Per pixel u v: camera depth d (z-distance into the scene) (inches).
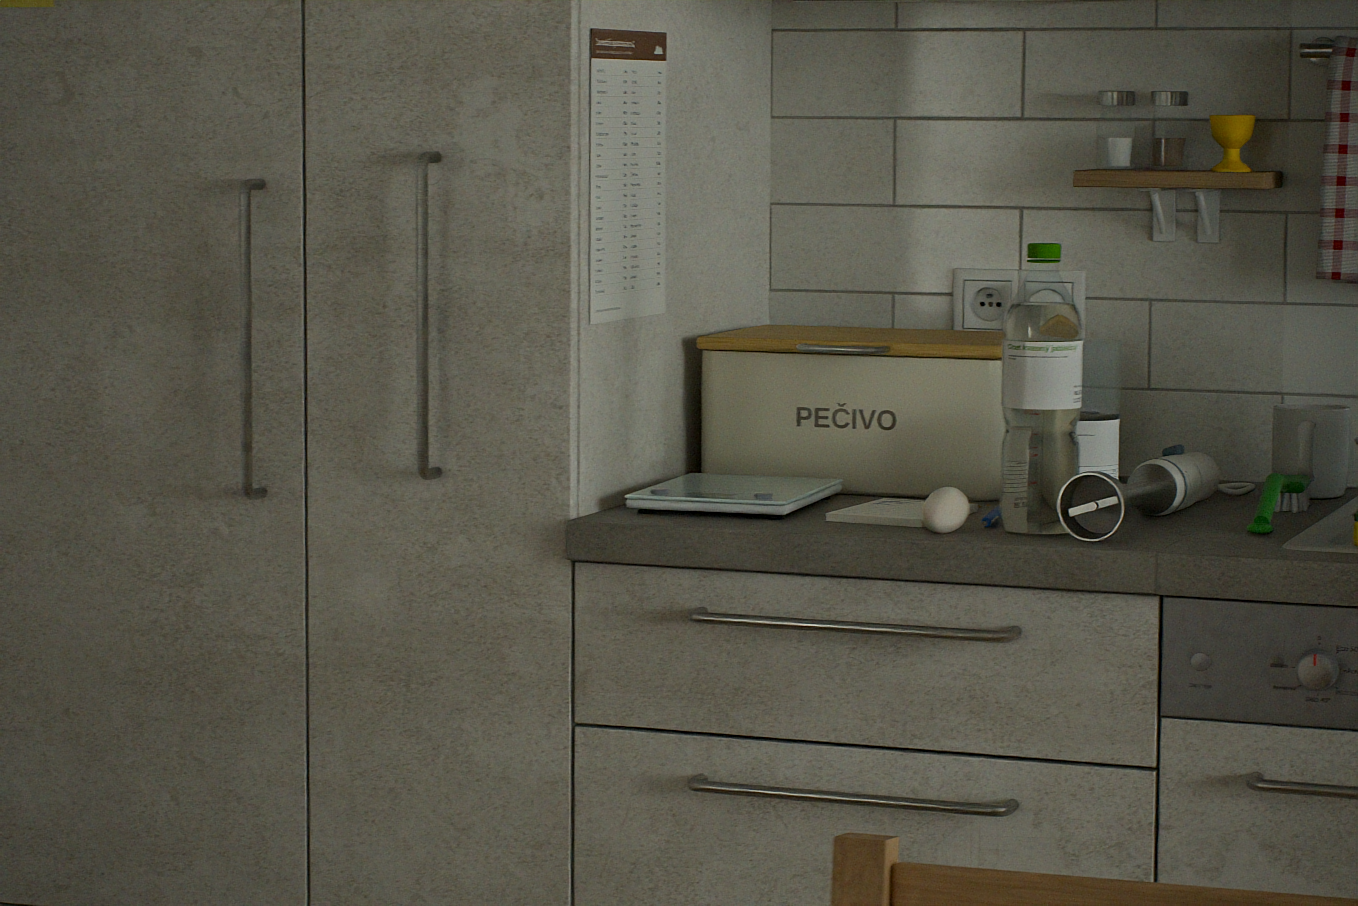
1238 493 140.12
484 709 133.60
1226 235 144.40
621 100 134.15
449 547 133.47
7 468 140.57
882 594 127.06
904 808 125.98
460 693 133.92
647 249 137.53
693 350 143.32
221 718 138.00
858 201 150.26
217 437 136.79
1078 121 146.27
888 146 149.51
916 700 126.98
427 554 133.85
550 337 131.00
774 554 127.65
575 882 132.89
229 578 137.23
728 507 131.37
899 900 83.07
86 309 138.44
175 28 135.67
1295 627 121.37
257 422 136.06
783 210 151.59
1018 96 147.13
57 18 137.61
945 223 148.90
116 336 138.05
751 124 149.01
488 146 131.17
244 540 136.80
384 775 135.52
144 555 138.58
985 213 148.19
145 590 138.72
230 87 135.03
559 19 129.57
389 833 135.69
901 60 148.90
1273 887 122.68
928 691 126.77
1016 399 126.16
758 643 129.08
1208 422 145.47
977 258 148.52
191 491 137.48
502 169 131.05
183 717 138.65
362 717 135.62
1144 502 130.45
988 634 124.07
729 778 130.06
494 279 131.63
